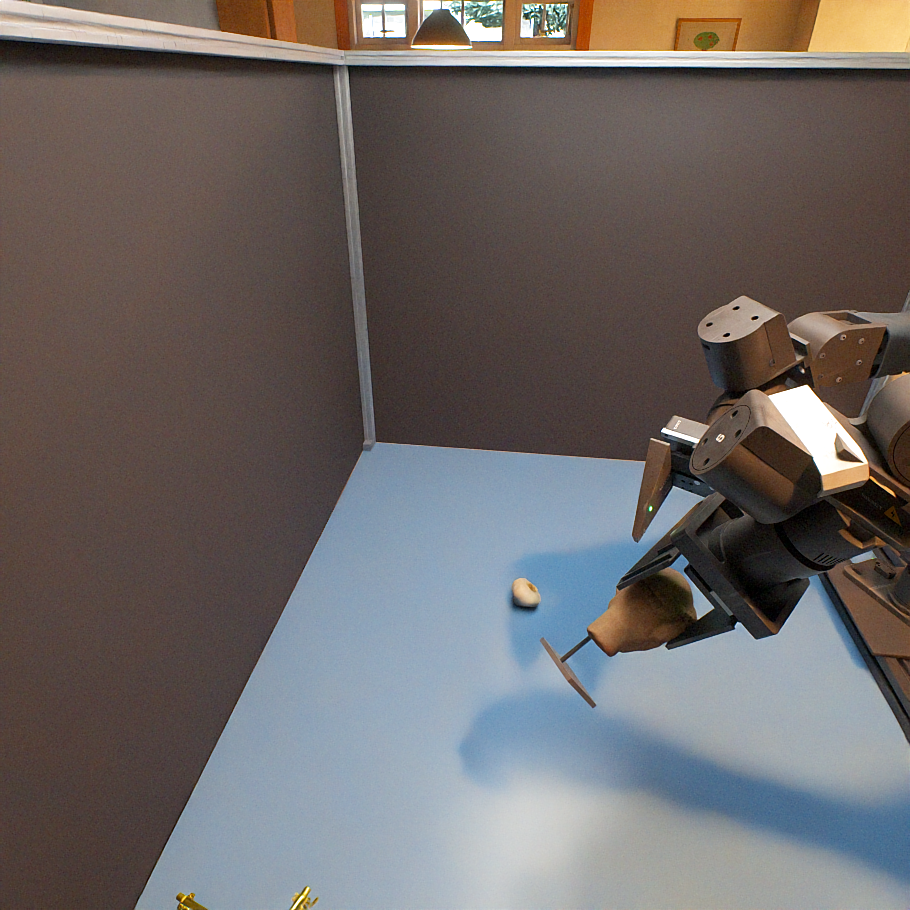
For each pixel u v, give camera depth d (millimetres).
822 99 928
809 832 658
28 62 403
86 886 522
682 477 596
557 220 1068
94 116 466
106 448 507
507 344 1201
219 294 672
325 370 1045
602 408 1247
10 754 430
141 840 599
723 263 1070
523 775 710
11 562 419
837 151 961
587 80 954
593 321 1154
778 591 485
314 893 605
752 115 950
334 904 598
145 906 595
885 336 586
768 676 831
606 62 922
